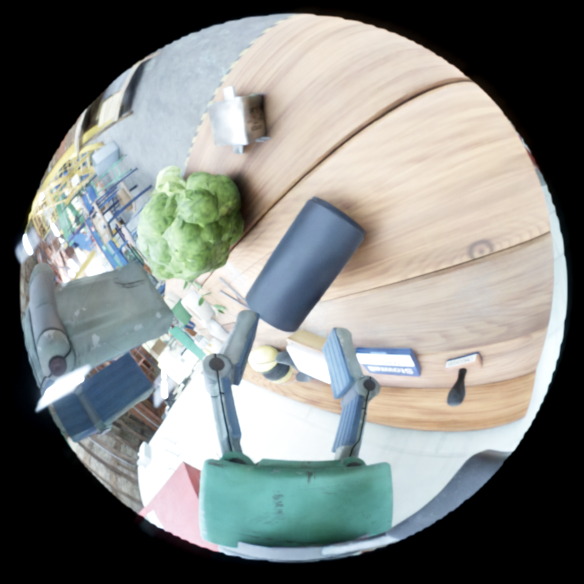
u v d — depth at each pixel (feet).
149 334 0.166
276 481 0.164
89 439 5.091
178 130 4.175
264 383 2.748
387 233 0.629
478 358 0.662
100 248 8.800
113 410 0.194
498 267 0.428
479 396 0.747
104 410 0.180
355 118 0.409
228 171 0.771
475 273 0.507
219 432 0.254
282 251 0.582
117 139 5.602
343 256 0.568
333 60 0.274
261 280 0.613
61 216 8.233
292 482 0.166
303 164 0.604
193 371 6.192
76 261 25.086
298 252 0.556
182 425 3.640
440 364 0.916
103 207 9.948
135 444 10.366
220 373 0.316
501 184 0.270
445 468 0.578
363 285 0.855
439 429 0.830
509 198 0.272
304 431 1.707
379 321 0.959
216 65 2.187
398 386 1.347
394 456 0.949
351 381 0.369
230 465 0.170
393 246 0.650
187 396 4.895
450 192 0.410
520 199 0.236
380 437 1.163
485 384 0.765
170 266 0.714
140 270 0.185
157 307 0.173
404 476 0.753
